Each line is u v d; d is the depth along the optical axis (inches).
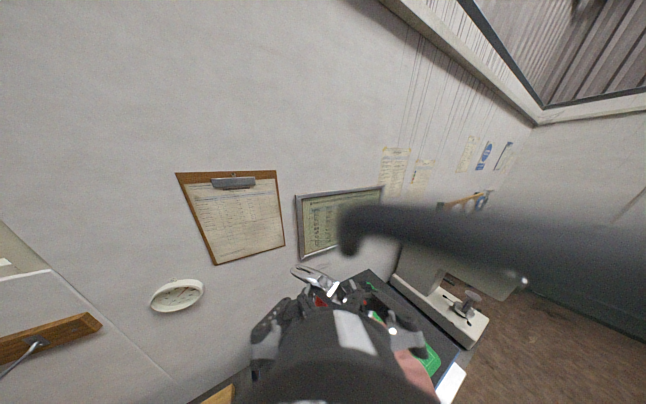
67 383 13.00
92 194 9.75
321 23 12.45
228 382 20.17
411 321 3.77
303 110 14.30
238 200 14.26
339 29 13.27
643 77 45.20
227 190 13.46
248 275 18.23
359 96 16.69
